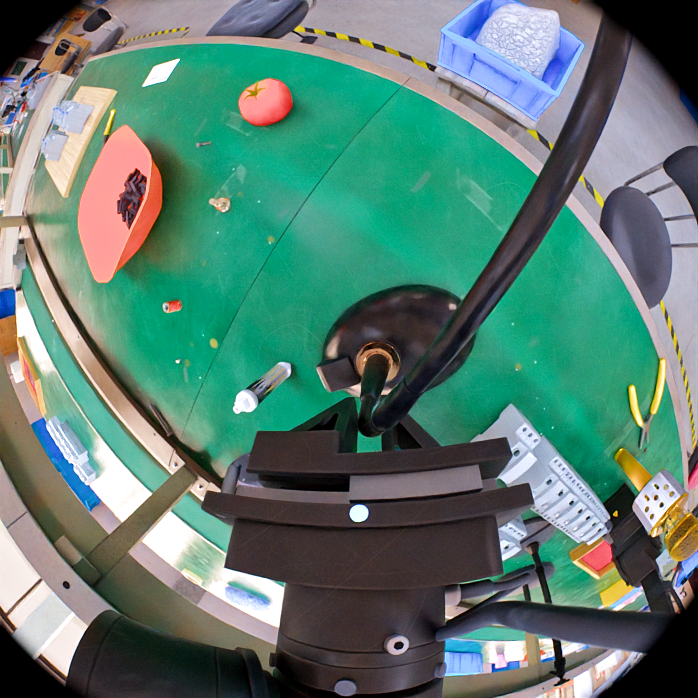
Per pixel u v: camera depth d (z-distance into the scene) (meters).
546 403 0.261
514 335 0.252
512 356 0.259
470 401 0.284
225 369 0.348
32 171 0.626
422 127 0.209
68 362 0.500
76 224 0.360
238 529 0.066
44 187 0.373
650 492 0.133
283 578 0.053
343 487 0.082
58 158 0.303
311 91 0.216
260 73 0.214
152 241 0.321
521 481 0.255
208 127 0.253
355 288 0.279
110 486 0.662
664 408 0.199
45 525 0.152
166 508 0.335
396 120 0.212
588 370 0.235
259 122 0.220
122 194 0.293
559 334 0.237
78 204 0.345
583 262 0.206
